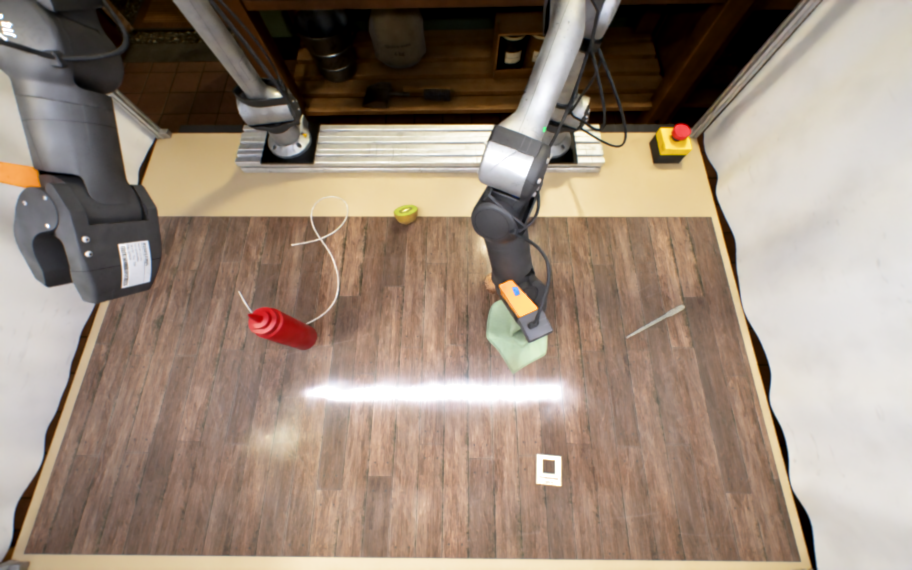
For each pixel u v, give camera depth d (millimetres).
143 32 2039
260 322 565
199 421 685
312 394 700
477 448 666
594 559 607
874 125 524
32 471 652
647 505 633
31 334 658
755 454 658
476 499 638
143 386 708
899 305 492
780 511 628
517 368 712
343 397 698
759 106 723
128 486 650
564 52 354
